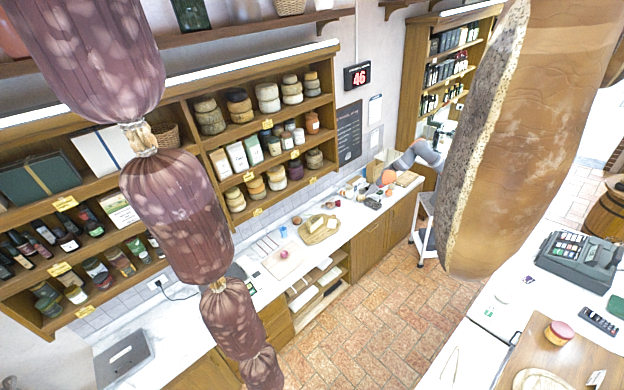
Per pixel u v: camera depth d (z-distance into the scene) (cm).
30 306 137.8
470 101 33.2
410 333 251.6
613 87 678.7
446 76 318.5
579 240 186.8
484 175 30.7
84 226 135.9
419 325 256.7
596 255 169.1
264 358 20.4
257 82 183.8
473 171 31.4
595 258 167.4
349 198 279.8
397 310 270.8
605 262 170.4
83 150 122.9
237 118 167.9
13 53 97.9
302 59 167.1
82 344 177.2
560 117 26.8
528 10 26.1
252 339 17.2
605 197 285.2
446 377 146.7
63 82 7.2
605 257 173.3
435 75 301.8
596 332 154.5
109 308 178.8
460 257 36.9
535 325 125.5
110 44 7.1
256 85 184.2
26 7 6.3
